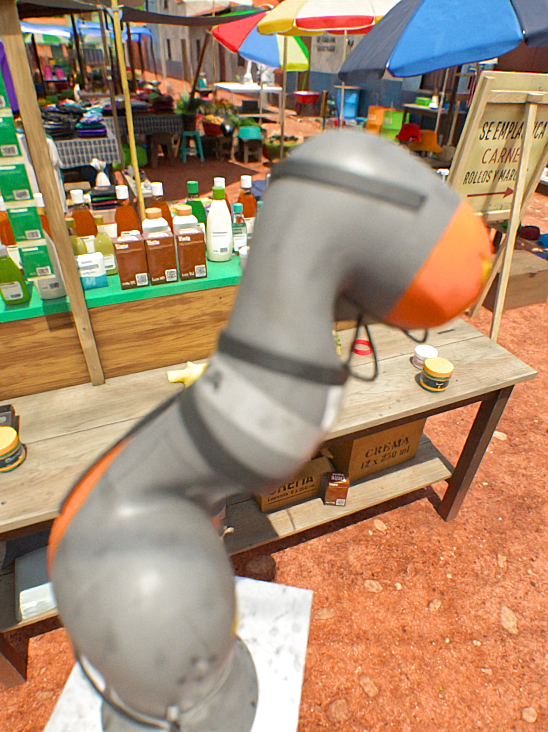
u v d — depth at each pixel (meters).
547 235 3.698
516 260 3.375
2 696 1.294
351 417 1.187
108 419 1.160
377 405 1.229
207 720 0.546
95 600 0.372
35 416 1.162
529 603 1.562
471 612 1.535
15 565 1.356
